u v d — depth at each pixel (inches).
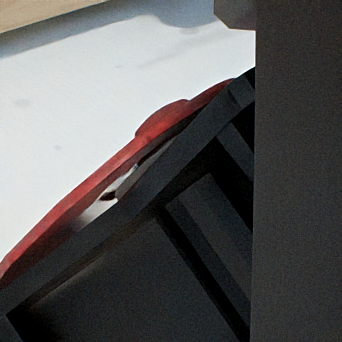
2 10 21.31
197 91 20.97
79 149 18.87
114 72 21.71
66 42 23.07
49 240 5.26
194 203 4.93
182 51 22.68
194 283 5.20
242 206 4.90
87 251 4.77
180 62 22.17
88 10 24.76
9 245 16.21
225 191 4.91
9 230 16.58
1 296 4.96
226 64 22.12
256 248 2.06
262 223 2.02
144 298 5.24
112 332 5.27
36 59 22.28
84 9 24.82
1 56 22.42
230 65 22.08
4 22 21.51
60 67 21.92
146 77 21.51
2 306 4.96
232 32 23.65
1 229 16.60
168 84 21.23
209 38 23.33
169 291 5.22
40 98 20.65
